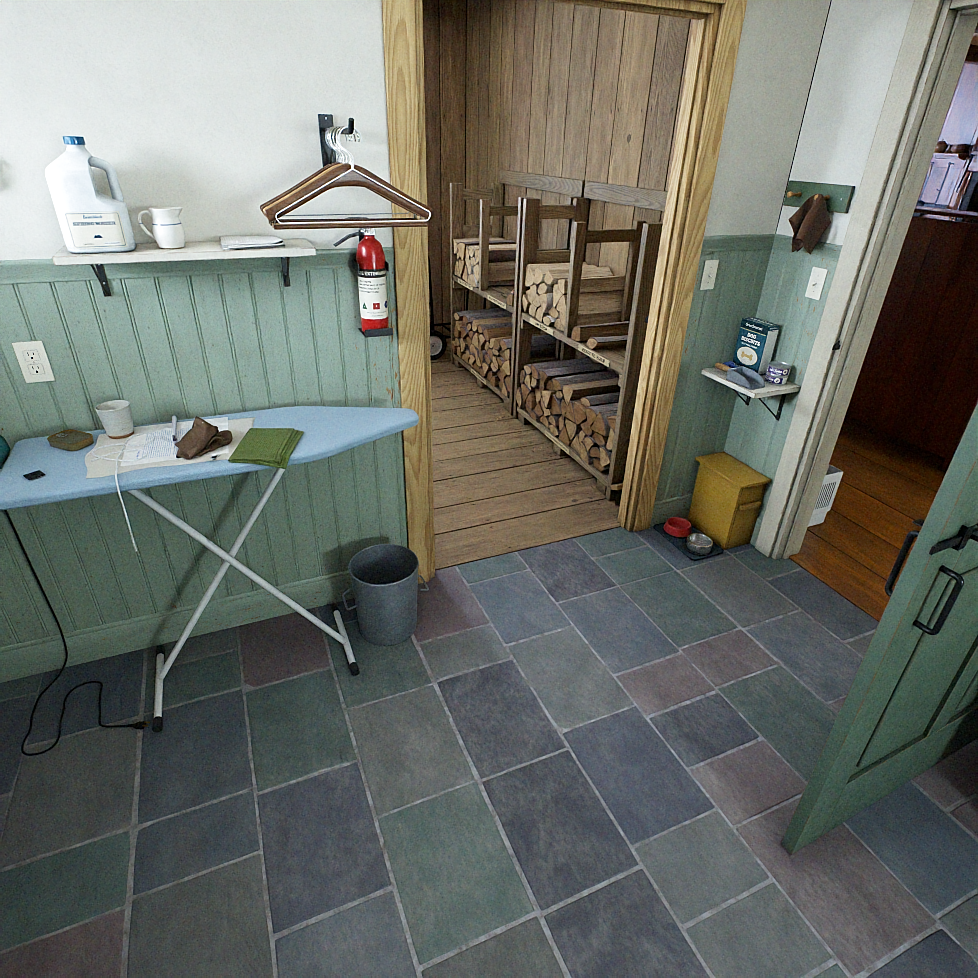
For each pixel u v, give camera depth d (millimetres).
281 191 1759
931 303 3578
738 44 2076
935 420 3672
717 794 1810
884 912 1544
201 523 2123
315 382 2053
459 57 4856
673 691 2146
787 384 2564
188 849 1629
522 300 3792
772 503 2776
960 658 1541
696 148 2212
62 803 1730
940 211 3450
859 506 3296
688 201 2299
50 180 1425
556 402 3617
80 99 1499
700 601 2573
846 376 2420
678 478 2986
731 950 1461
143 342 1795
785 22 2128
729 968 1429
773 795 1813
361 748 1911
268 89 1637
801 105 2305
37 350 1696
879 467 3709
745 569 2777
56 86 1472
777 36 2140
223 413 1980
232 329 1875
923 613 1277
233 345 1898
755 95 2211
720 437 2970
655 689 2152
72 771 1816
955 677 1612
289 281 1871
